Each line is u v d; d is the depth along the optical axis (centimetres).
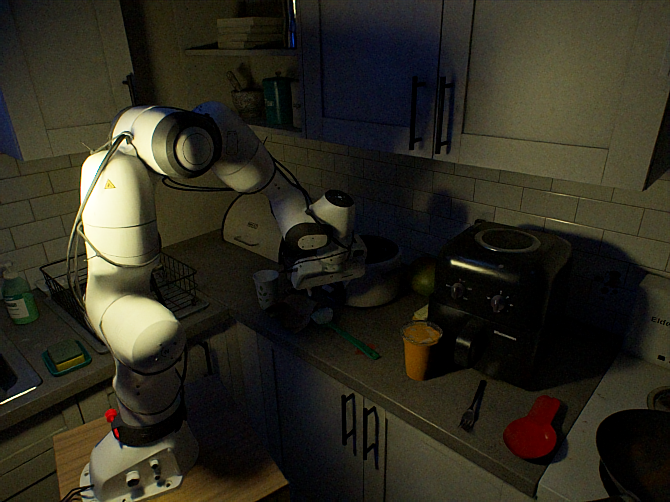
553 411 102.2
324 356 123.6
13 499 119.2
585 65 87.3
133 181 72.4
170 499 88.9
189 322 140.4
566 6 86.4
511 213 139.7
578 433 97.7
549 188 129.8
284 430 159.7
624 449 91.3
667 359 115.2
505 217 141.4
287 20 140.8
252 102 171.2
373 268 137.4
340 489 146.5
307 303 140.8
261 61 191.4
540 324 103.2
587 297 132.4
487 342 109.0
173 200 191.6
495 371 110.3
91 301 81.0
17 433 115.4
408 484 121.8
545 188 130.5
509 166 102.3
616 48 83.3
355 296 141.5
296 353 129.7
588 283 130.9
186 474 93.9
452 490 110.9
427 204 159.3
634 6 79.9
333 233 108.6
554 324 114.6
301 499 165.7
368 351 123.7
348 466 137.5
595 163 90.6
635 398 106.7
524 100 96.5
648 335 116.3
